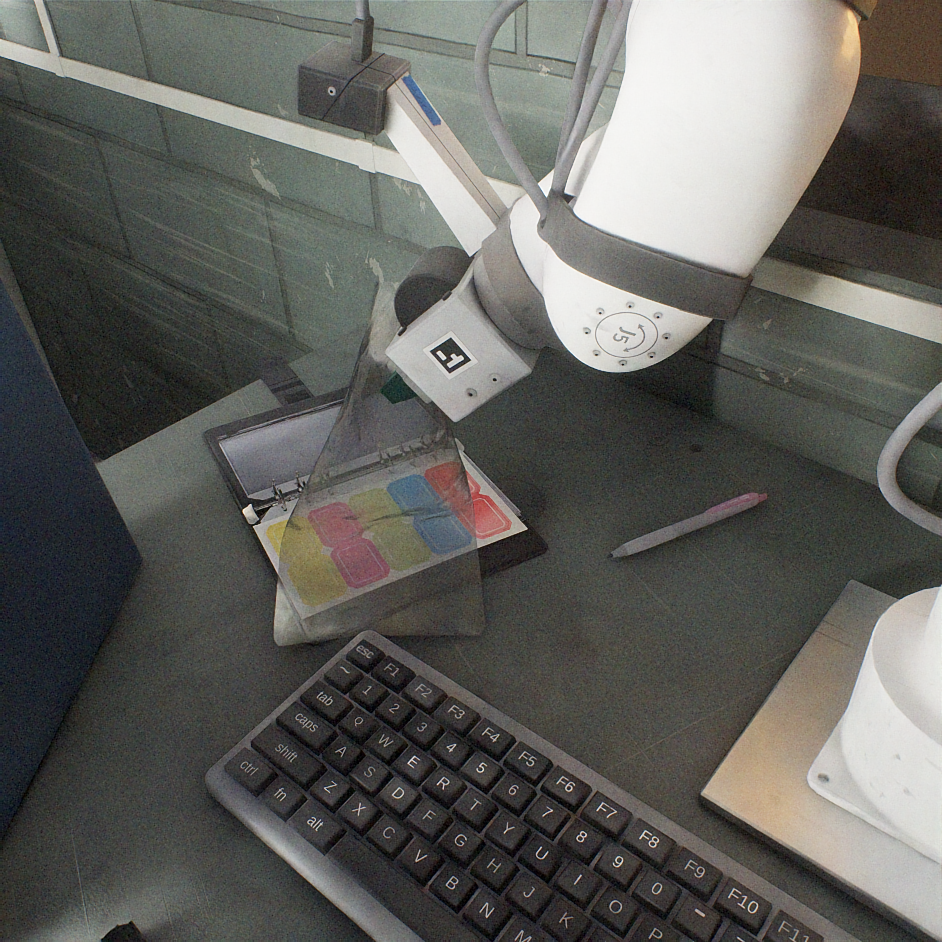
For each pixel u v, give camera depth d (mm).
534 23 711
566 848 459
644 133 322
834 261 638
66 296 1699
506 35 735
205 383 1462
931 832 451
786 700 535
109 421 1880
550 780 484
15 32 1320
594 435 768
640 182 331
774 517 677
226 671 586
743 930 425
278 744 515
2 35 1353
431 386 494
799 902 434
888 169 484
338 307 1093
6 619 507
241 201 1126
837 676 547
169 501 725
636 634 594
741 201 329
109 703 570
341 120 425
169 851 490
